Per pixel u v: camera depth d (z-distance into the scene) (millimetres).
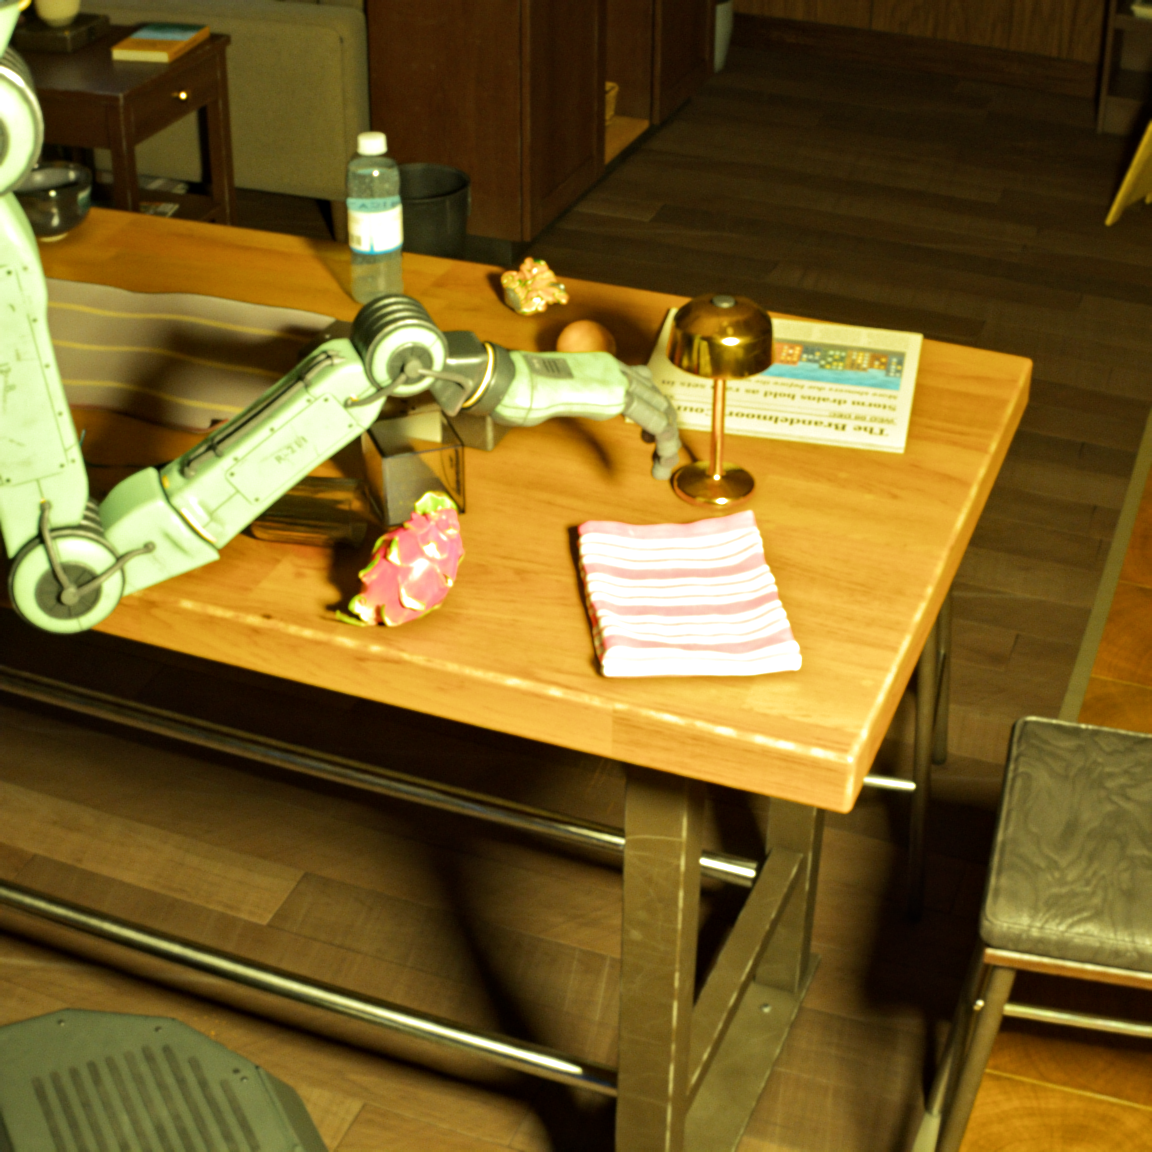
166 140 4743
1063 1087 2486
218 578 1802
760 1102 2472
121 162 4141
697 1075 2171
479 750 3097
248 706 3189
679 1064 2019
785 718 1627
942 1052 2390
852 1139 2417
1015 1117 2442
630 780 1812
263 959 2689
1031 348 4342
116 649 3322
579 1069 2183
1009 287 4625
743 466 1984
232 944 2713
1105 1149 2391
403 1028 2247
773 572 1816
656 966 1923
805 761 1599
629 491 1940
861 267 4706
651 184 5153
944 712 3002
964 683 3255
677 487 1926
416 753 3089
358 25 4477
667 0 5160
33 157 1430
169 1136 2074
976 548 3617
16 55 1456
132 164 4162
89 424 2056
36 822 2929
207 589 1786
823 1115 2452
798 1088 2493
